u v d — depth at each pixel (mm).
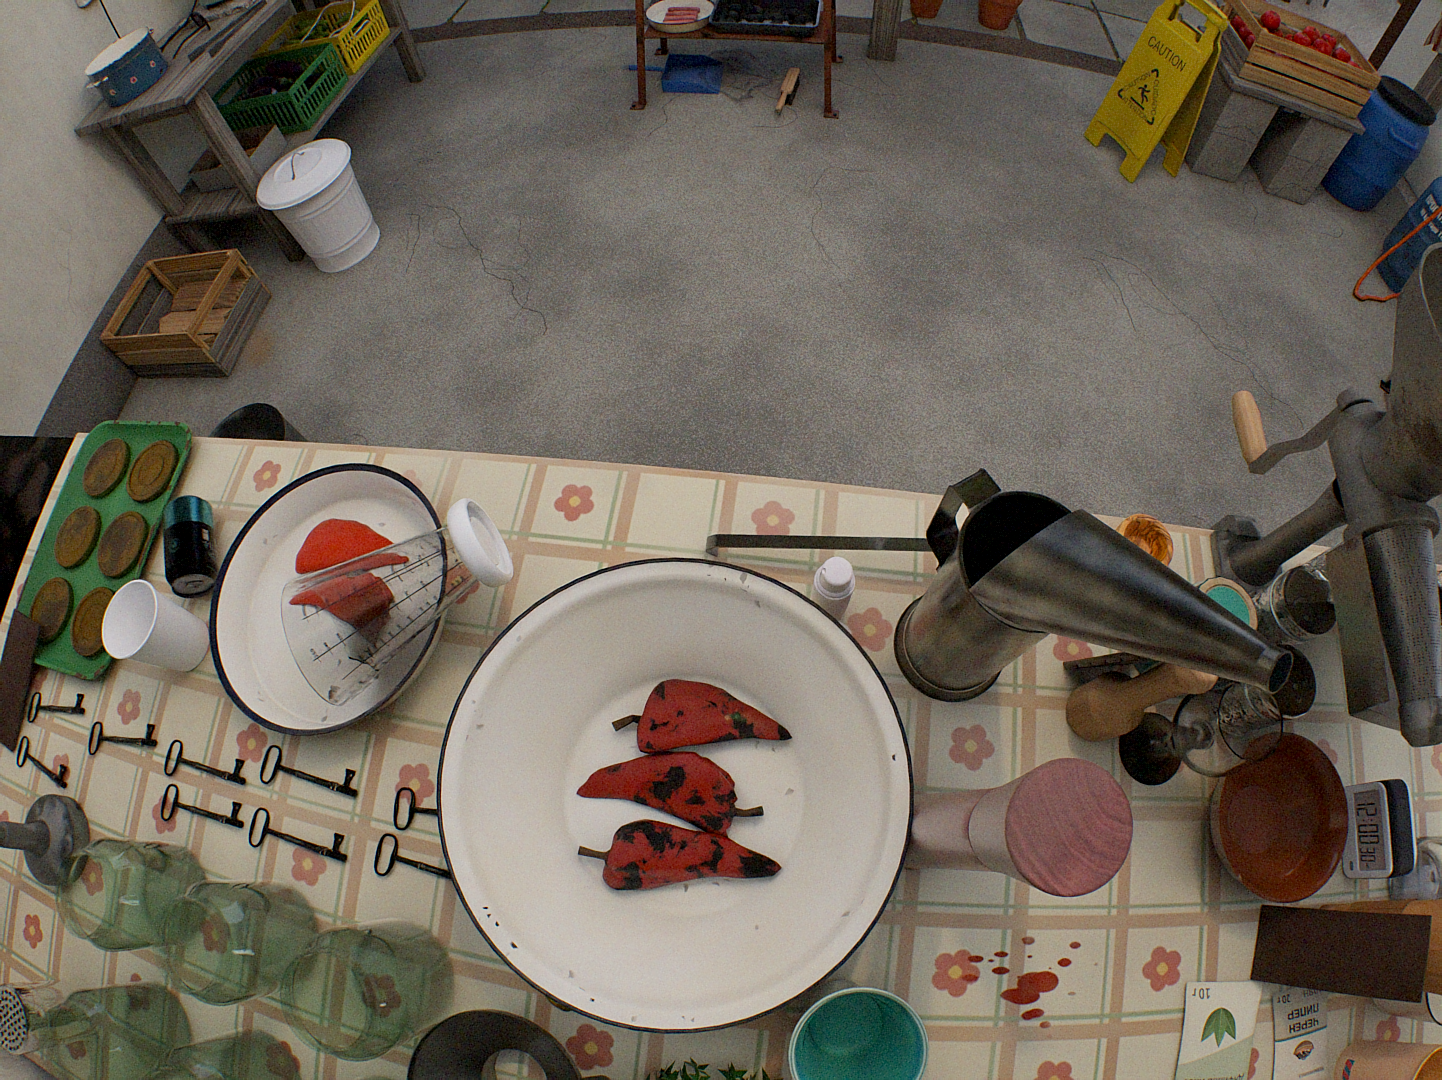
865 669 498
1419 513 388
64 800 508
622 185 1931
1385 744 554
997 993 490
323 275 1829
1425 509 389
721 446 1576
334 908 509
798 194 1907
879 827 469
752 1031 482
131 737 557
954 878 527
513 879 469
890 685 589
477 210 1908
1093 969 494
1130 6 2565
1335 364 1715
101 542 629
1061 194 1939
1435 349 295
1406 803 462
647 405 1620
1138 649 313
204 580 597
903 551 635
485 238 1856
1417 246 1675
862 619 611
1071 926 509
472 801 475
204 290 1676
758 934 475
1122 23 2473
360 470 624
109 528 636
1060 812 262
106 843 514
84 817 518
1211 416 1625
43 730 554
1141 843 533
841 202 1894
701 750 566
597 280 1777
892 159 1980
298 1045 459
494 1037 442
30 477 936
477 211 1906
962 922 514
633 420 1604
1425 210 1598
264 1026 463
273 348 1725
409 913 511
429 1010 481
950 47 2285
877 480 1544
